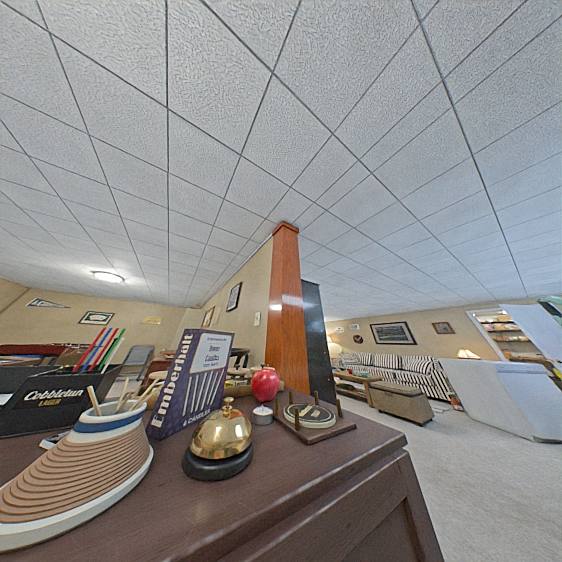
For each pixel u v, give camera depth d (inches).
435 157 30.09
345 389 102.83
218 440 6.78
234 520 4.70
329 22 17.90
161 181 36.47
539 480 40.06
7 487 4.82
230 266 76.08
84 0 17.19
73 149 30.87
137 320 144.63
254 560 4.21
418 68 20.63
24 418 8.52
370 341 175.86
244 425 7.71
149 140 29.05
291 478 6.24
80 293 132.12
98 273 87.85
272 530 4.85
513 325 142.09
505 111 24.06
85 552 3.88
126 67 21.32
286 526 4.97
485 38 18.52
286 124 26.30
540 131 26.09
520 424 61.04
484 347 111.43
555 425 58.34
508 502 33.89
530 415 59.84
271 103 24.07
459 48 19.16
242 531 4.59
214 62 20.70
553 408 61.44
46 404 9.06
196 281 96.65
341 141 28.28
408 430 62.33
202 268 79.22
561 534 28.23
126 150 30.73
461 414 79.80
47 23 18.52
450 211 41.70
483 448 52.46
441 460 46.05
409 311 154.67
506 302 110.57
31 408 8.77
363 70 20.93
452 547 25.81
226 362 14.05
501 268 69.21
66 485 4.75
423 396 75.24
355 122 25.79
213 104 24.35
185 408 9.78
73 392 9.74
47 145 30.36
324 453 7.76
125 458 5.79
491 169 31.75
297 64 20.64
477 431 63.44
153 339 143.88
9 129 28.19
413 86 22.06
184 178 35.63
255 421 10.43
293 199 39.85
